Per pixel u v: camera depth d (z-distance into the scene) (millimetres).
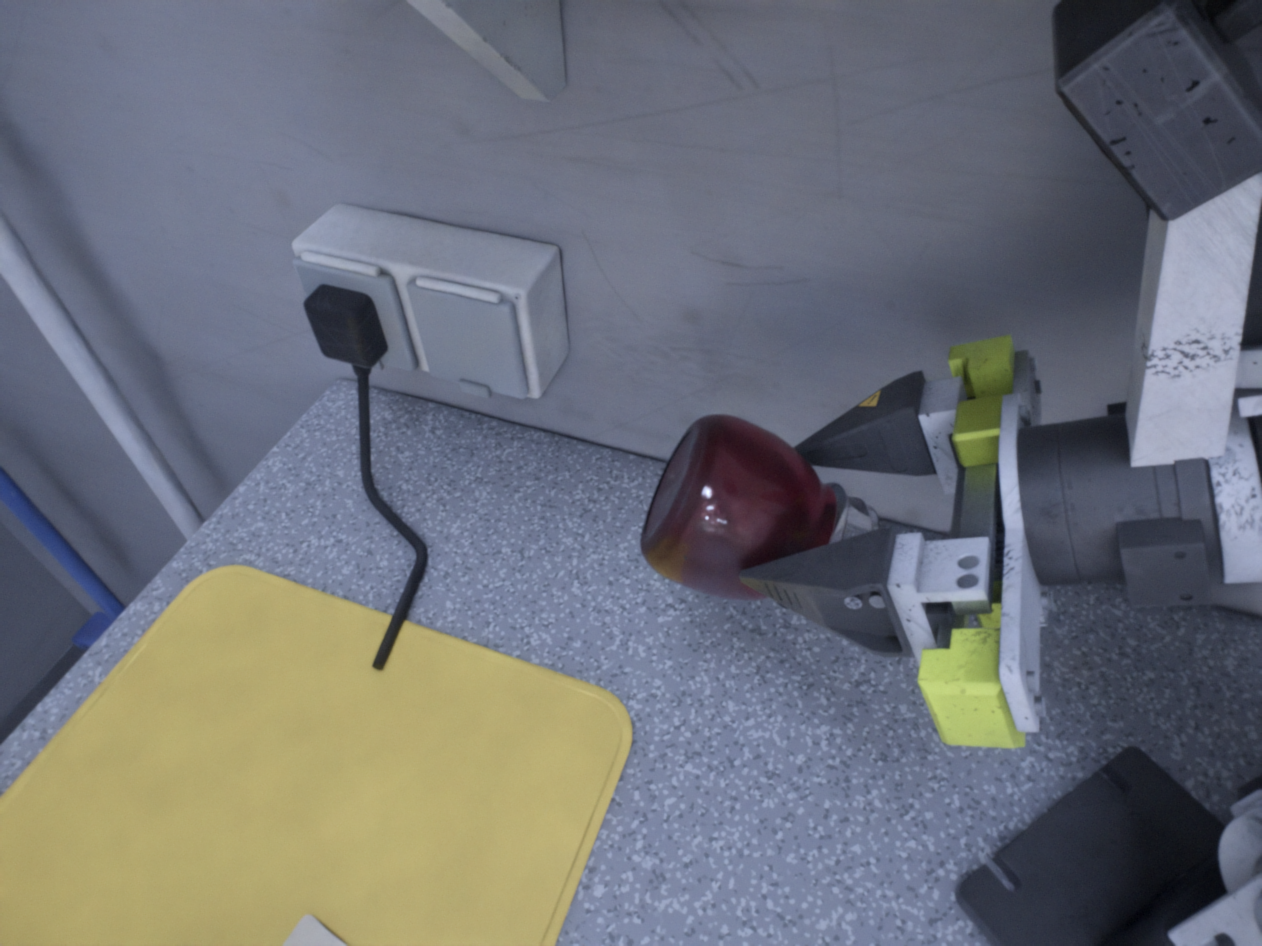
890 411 312
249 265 573
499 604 483
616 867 383
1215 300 190
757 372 475
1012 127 332
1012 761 413
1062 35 172
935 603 249
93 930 369
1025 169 342
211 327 646
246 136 487
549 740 424
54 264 663
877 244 390
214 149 504
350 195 491
